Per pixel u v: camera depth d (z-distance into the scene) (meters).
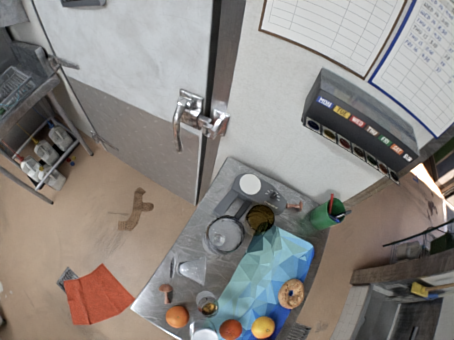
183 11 0.365
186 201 1.508
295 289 0.415
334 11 0.203
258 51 0.355
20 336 0.780
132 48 0.542
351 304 0.887
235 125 0.570
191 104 0.558
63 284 1.123
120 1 0.412
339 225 1.333
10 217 1.364
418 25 0.113
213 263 0.492
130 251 1.298
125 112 0.904
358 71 0.247
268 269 0.472
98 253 1.277
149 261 1.264
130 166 1.672
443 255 0.335
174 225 1.408
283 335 0.360
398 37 0.155
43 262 1.190
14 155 1.412
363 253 1.165
